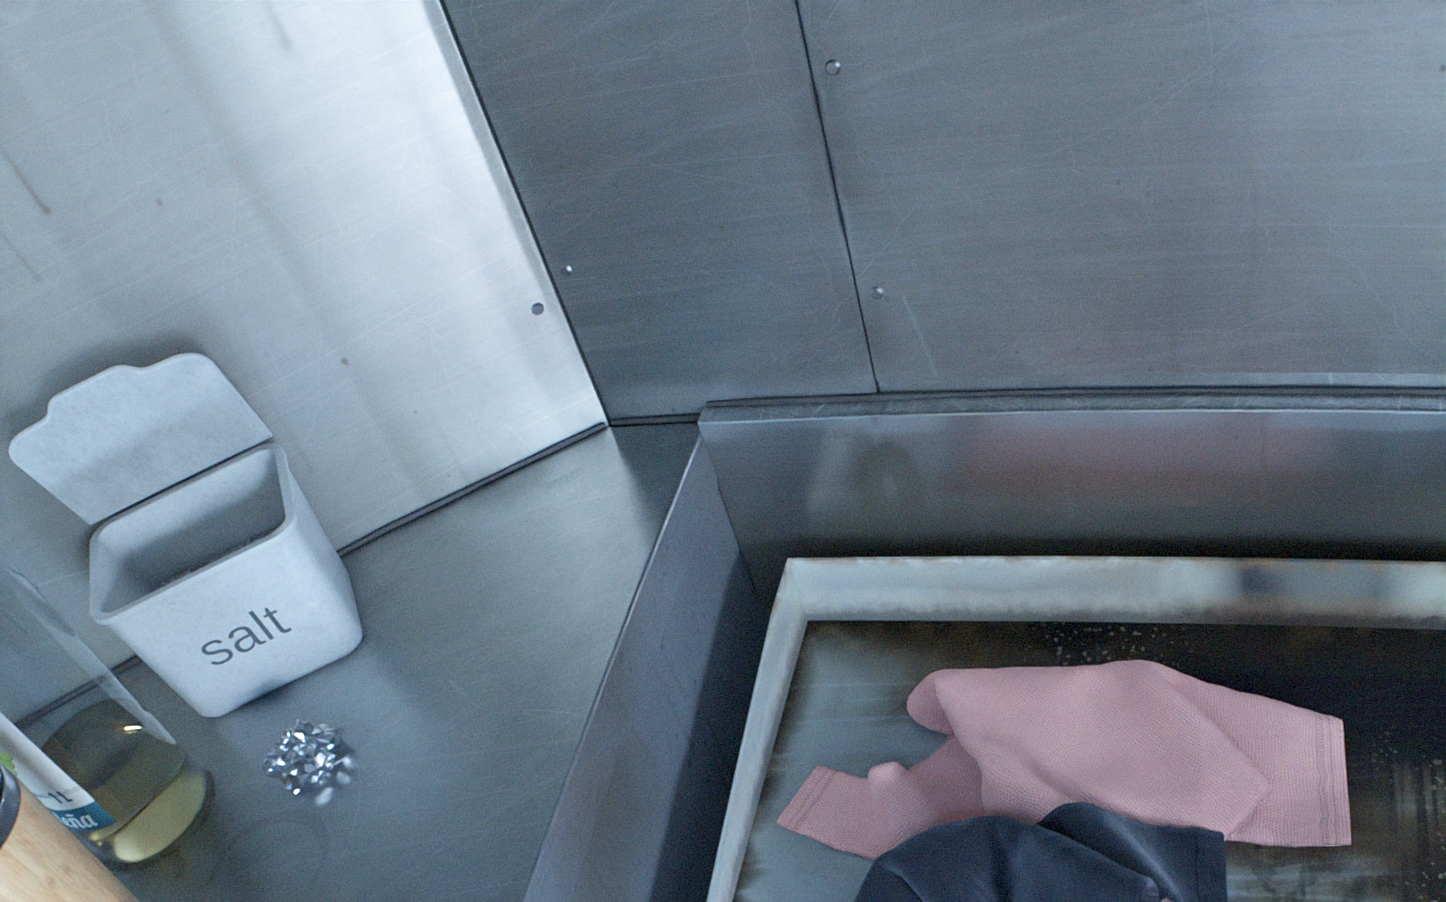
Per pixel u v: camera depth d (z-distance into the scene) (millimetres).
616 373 824
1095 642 883
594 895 726
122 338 655
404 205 685
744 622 949
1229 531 847
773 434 829
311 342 716
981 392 798
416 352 754
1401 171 630
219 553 761
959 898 720
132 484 697
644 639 770
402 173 671
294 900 665
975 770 831
